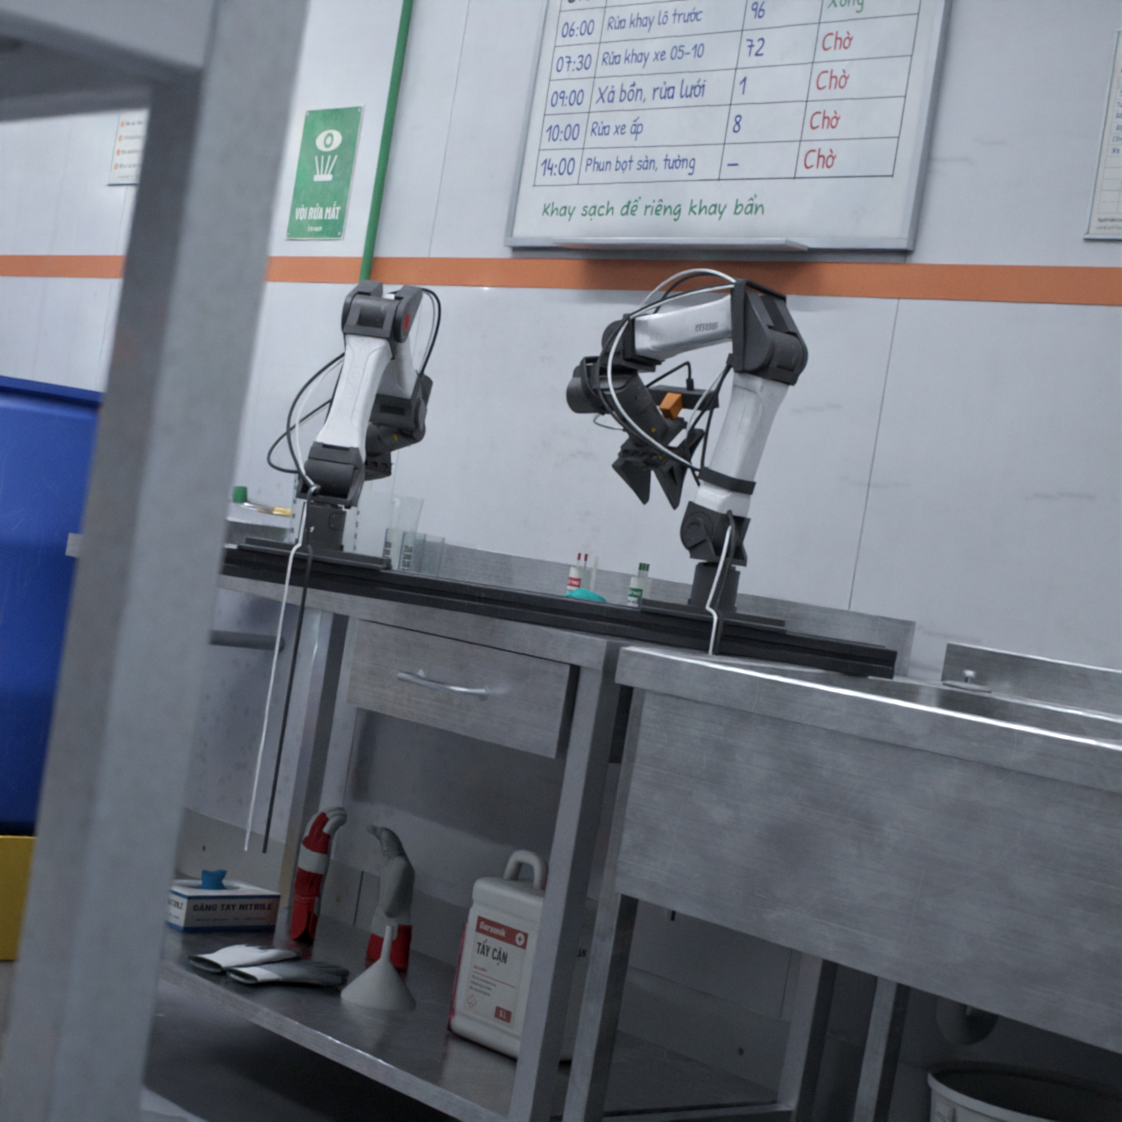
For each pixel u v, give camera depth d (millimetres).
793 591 3501
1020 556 3178
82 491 4470
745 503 3066
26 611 4428
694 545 3054
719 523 3039
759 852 2568
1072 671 3003
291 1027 3331
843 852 2474
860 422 3428
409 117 4368
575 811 2906
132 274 608
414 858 4149
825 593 3451
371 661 3249
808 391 3514
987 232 3273
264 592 3449
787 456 3536
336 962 3801
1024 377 3200
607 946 2764
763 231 3597
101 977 605
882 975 2416
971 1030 2731
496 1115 2970
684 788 2668
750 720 2598
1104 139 3124
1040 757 2280
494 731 3030
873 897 2436
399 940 3818
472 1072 3177
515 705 3002
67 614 4487
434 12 4338
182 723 611
